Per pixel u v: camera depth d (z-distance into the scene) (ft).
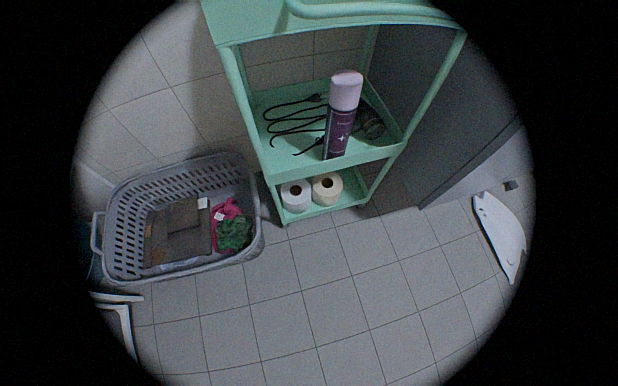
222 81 1.740
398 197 2.926
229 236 2.422
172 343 2.201
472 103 1.032
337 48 1.734
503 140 0.906
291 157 1.637
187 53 1.430
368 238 2.695
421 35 1.211
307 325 2.292
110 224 2.073
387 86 1.795
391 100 1.802
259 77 1.809
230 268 2.578
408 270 2.510
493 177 1.510
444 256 2.560
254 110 1.865
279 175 1.443
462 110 1.116
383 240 2.678
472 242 2.616
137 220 2.517
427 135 1.484
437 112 1.320
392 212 2.835
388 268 2.530
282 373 2.083
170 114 1.867
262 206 2.920
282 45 1.596
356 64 1.931
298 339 2.232
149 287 2.477
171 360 2.114
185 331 2.265
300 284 2.484
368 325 2.270
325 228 2.765
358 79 0.971
